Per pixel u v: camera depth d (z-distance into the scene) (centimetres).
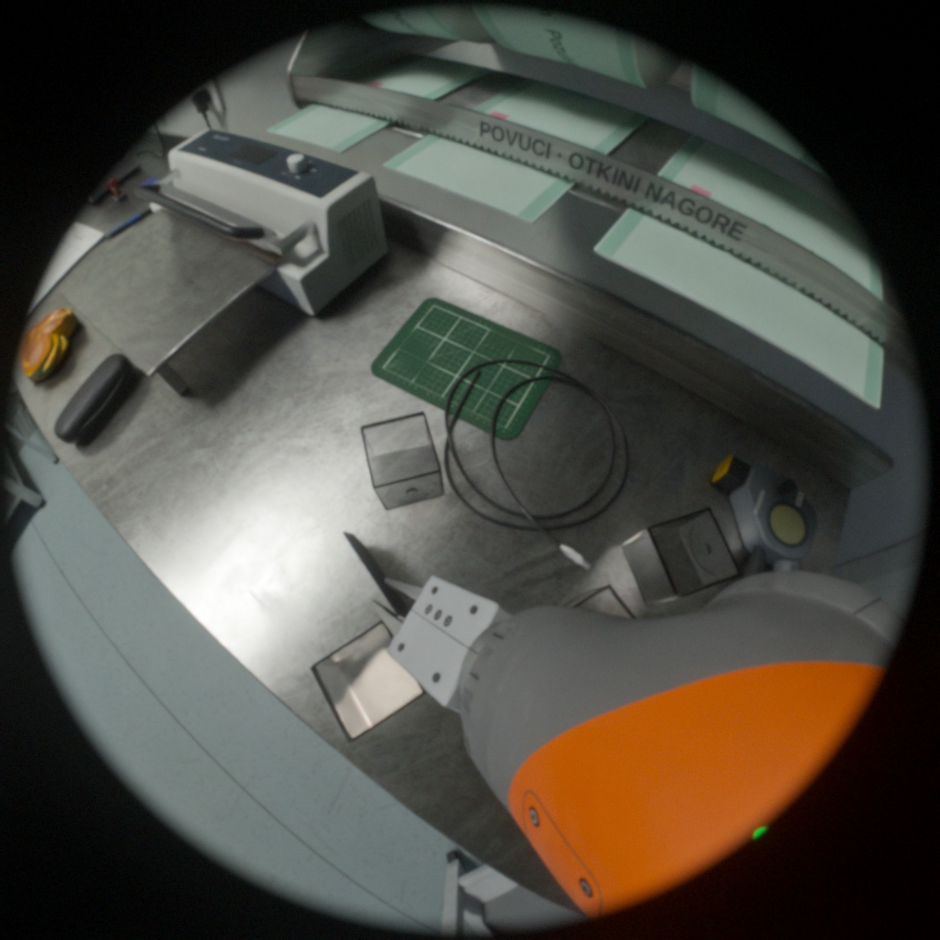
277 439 53.5
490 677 17.7
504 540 48.1
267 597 45.2
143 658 121.4
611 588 41.2
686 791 8.8
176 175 62.5
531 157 20.5
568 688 14.1
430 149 22.1
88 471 51.4
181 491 50.3
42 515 140.7
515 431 53.8
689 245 18.8
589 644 15.6
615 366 58.7
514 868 34.5
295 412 55.2
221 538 47.9
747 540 46.9
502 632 20.4
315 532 48.3
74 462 52.0
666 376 57.6
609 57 18.6
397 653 28.1
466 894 81.2
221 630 43.5
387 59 29.0
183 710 115.5
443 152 21.9
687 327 50.9
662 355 55.2
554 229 51.3
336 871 98.5
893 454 43.6
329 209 51.6
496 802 37.1
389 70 27.9
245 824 102.7
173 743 111.2
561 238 51.8
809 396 46.7
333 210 52.3
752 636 11.5
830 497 50.4
